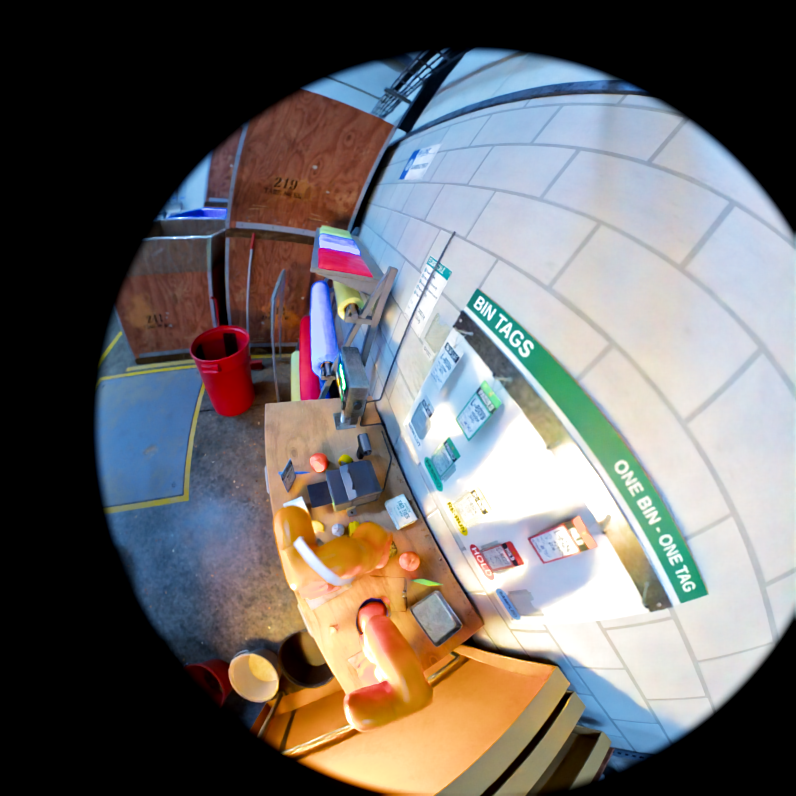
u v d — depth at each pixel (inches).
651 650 10.56
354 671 15.32
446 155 22.36
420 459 34.84
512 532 22.45
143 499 17.76
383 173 44.21
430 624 24.82
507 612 24.27
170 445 30.44
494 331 21.16
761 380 6.19
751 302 5.61
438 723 13.63
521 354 19.31
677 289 9.38
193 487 31.86
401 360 37.48
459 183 21.75
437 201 25.72
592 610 15.43
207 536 28.86
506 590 24.00
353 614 20.90
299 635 29.71
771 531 5.28
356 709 5.72
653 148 5.52
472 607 29.71
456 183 22.17
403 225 34.22
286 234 43.36
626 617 13.26
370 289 33.14
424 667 19.68
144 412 25.21
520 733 8.70
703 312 8.45
